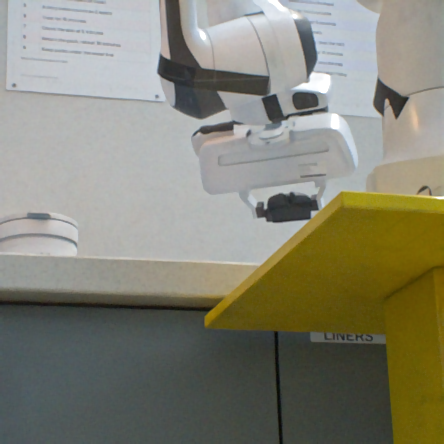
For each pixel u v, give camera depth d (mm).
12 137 1812
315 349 1183
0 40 1855
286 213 1606
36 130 1825
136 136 1862
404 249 928
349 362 1188
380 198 842
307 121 1615
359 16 2022
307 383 1171
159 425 1123
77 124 1844
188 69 1428
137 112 1874
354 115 1963
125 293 1123
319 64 1976
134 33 1911
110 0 1918
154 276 1134
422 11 1053
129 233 1811
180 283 1138
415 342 997
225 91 1444
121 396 1123
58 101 1848
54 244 1629
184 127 1886
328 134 1584
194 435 1128
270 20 1457
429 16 1050
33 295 1115
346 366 1186
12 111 1825
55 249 1628
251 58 1441
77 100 1856
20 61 1850
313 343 1185
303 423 1158
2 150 1802
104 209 1813
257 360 1165
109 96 1869
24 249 1618
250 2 1487
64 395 1110
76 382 1117
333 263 957
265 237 1863
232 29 1453
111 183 1828
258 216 1672
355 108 1968
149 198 1836
